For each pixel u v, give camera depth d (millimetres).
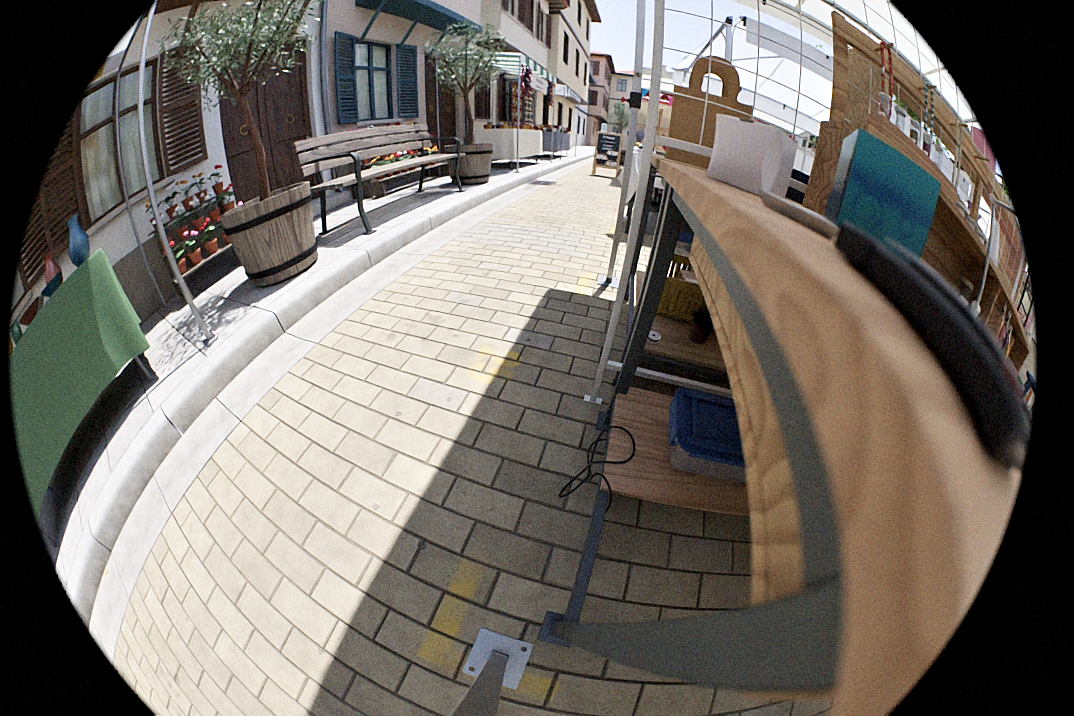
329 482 725
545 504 733
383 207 2643
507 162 5768
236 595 398
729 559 570
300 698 248
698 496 572
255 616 377
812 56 683
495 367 1111
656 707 308
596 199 3438
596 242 2158
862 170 129
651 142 473
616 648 153
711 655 65
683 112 499
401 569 578
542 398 1005
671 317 1068
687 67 2370
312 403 939
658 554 611
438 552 619
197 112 946
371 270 1754
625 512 706
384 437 862
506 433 896
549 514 708
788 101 2038
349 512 669
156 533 397
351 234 2010
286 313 1254
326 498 687
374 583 537
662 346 950
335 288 1545
